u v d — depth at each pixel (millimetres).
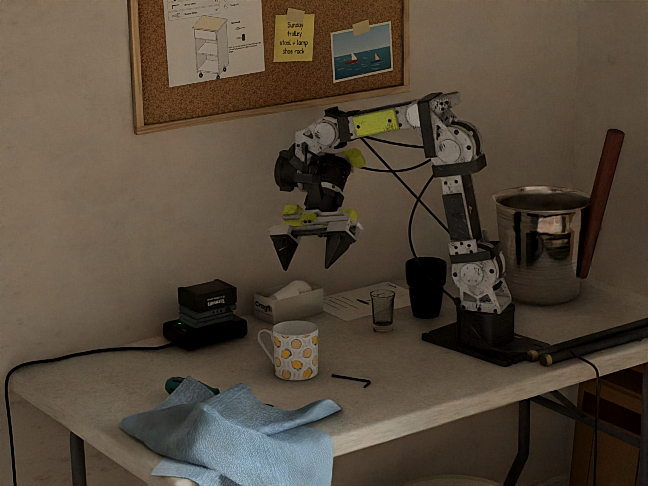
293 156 3018
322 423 2672
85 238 2999
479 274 2937
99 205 3001
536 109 3573
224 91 3092
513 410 3740
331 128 2972
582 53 3590
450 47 3395
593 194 3181
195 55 3037
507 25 3471
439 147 2901
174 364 2947
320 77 3212
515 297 3243
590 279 3381
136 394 2810
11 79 2845
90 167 2973
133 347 3021
